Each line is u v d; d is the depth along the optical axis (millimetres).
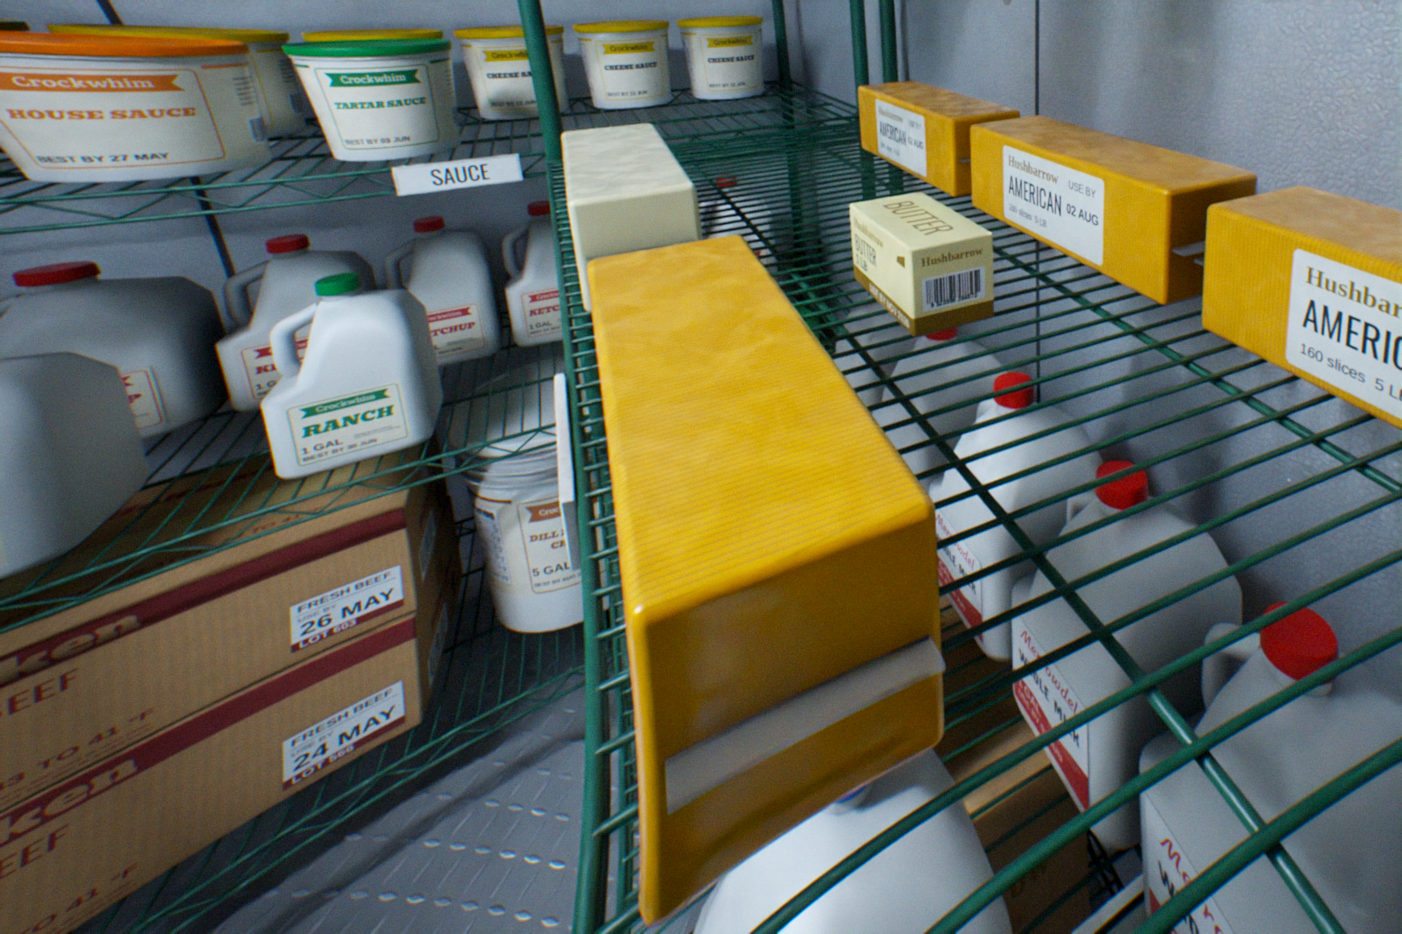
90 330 1263
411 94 1112
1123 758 623
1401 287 406
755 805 234
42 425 1068
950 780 488
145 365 1285
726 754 227
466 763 1465
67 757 1169
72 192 998
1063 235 672
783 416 288
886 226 567
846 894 429
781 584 222
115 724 1175
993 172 765
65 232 1418
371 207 1544
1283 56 646
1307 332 461
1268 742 497
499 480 1334
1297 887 240
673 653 212
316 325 1145
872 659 242
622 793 709
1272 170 672
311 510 1248
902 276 540
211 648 1186
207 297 1379
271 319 1321
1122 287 879
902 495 244
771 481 253
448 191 1591
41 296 1278
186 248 1464
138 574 1191
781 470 258
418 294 1393
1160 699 283
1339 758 487
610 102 1477
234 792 1239
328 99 1087
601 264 445
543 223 1498
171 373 1300
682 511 241
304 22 1450
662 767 219
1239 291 501
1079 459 785
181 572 1177
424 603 1311
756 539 228
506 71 1376
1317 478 387
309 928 1338
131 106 1016
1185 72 744
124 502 1170
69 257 1427
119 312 1272
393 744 1523
